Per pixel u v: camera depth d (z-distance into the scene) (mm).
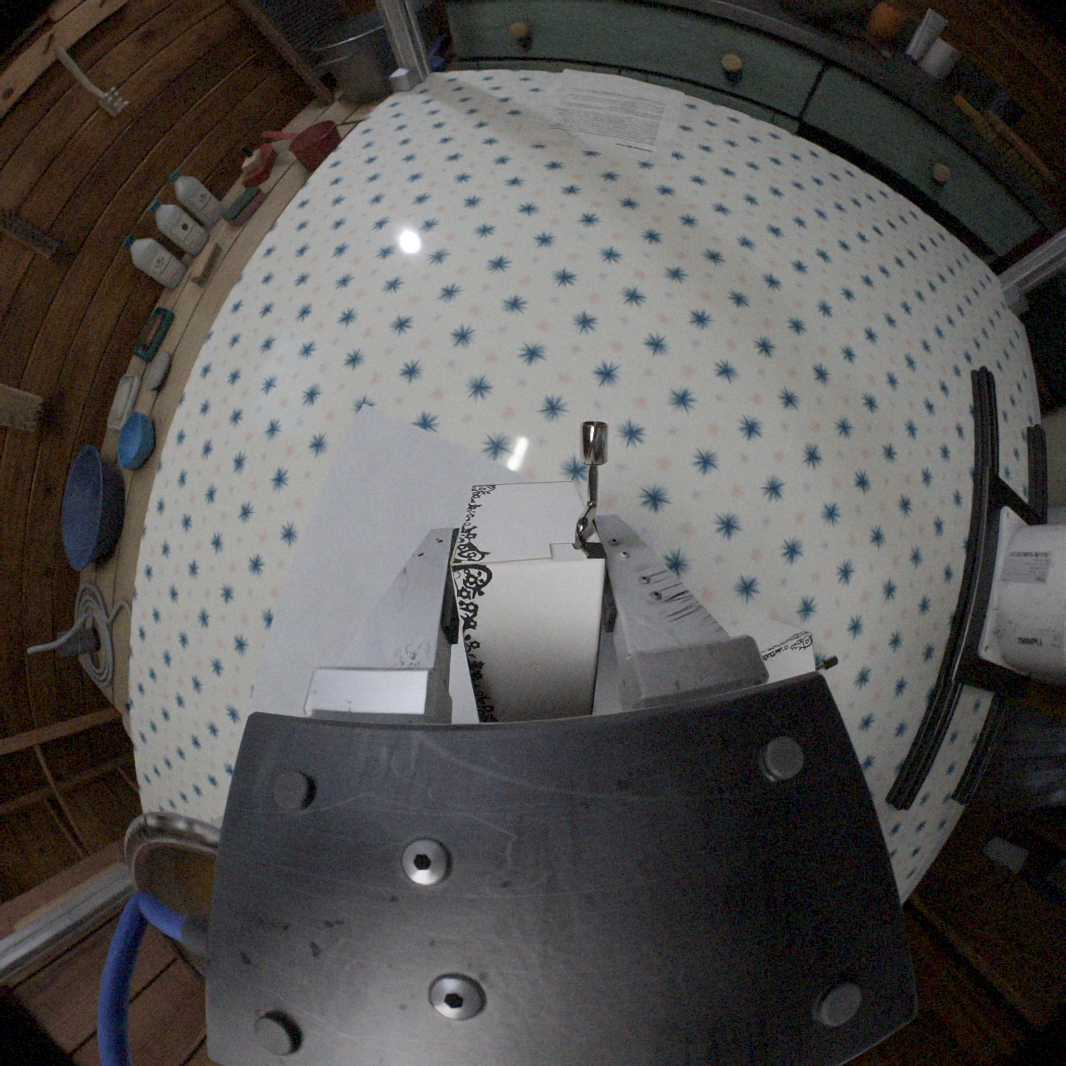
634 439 223
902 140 241
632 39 289
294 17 269
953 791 180
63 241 230
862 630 204
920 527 205
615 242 233
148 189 350
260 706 228
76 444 450
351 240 248
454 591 90
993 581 169
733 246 227
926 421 208
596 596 86
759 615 211
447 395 232
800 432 216
